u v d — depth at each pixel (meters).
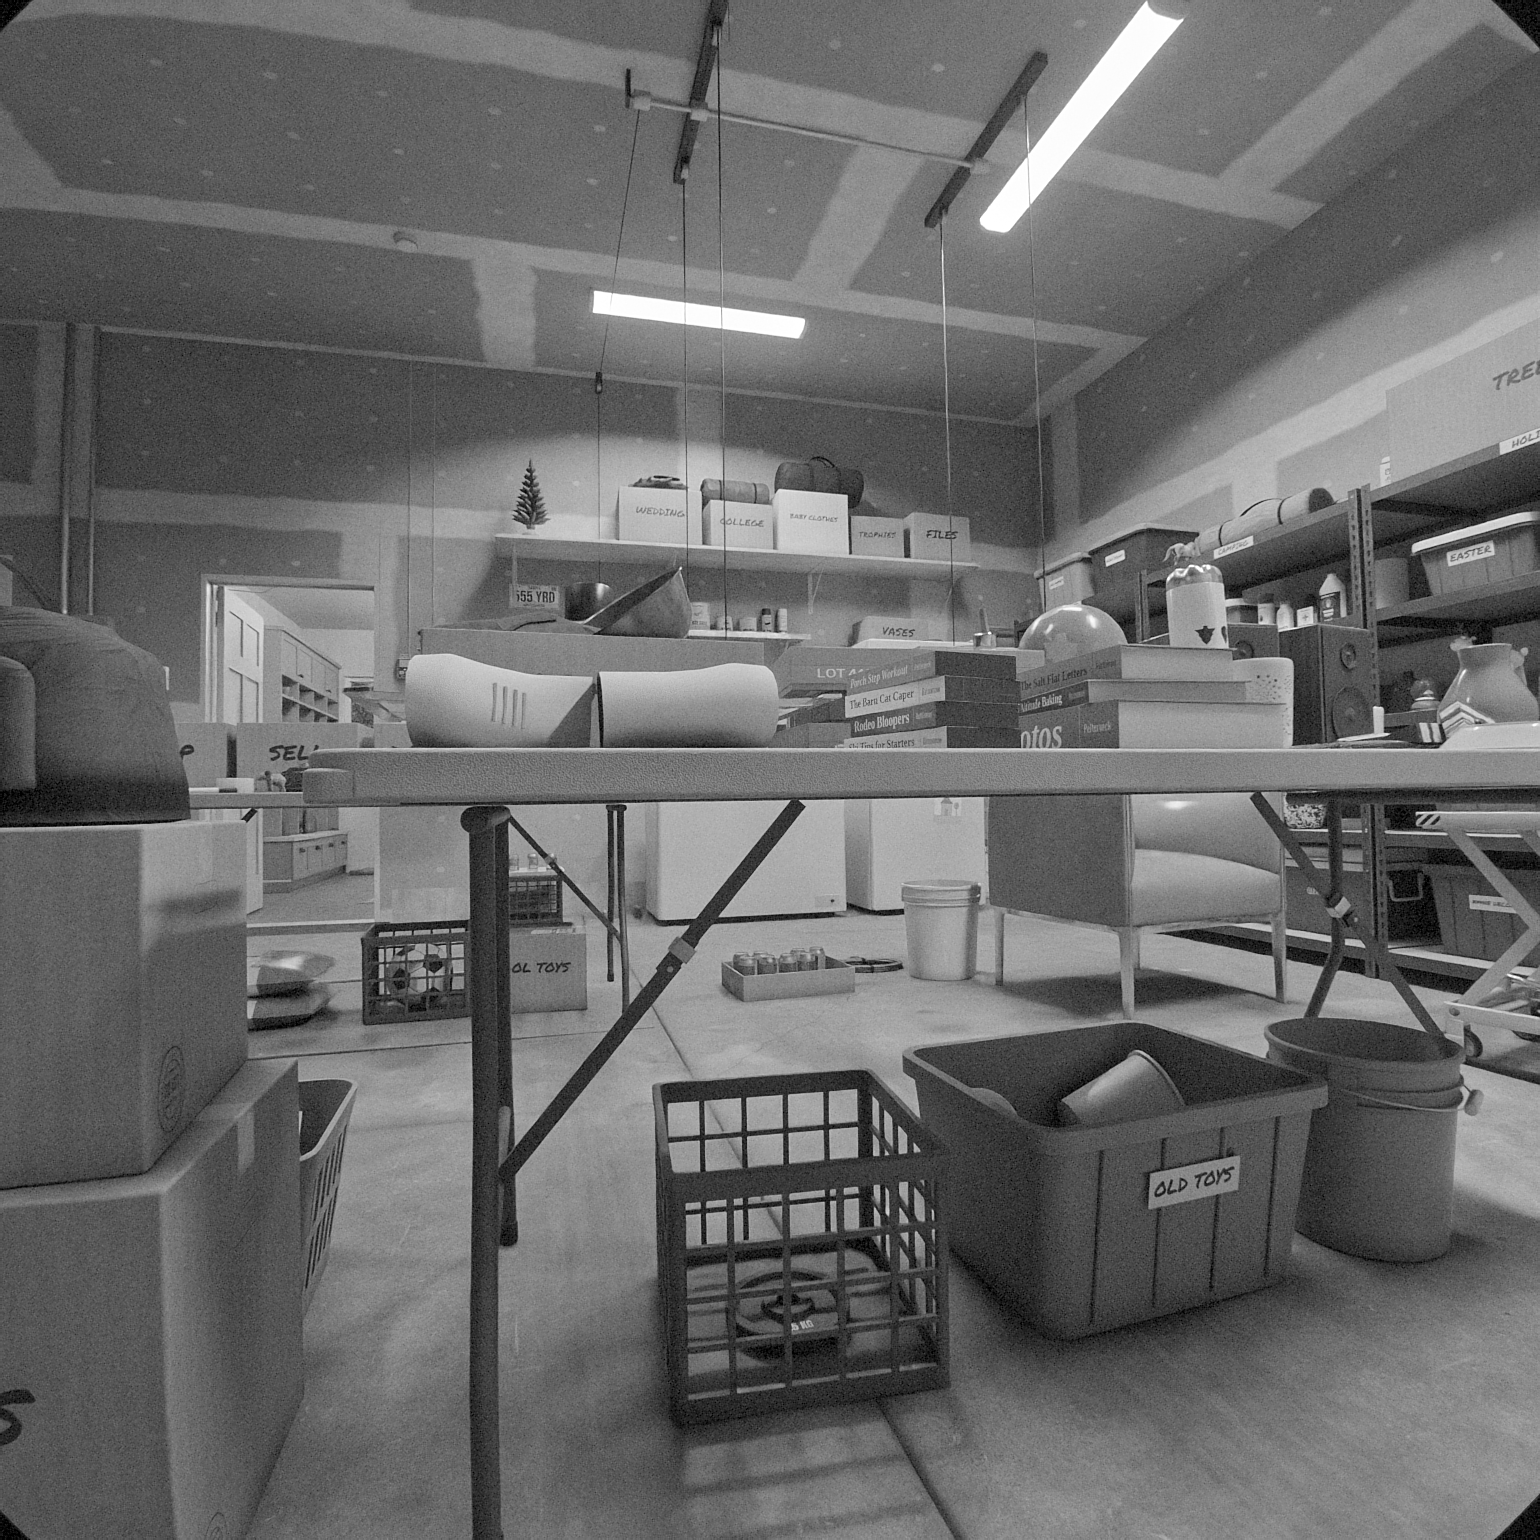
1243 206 3.897
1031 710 1.083
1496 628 3.202
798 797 0.816
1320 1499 0.792
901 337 5.039
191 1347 0.675
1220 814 2.870
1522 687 1.341
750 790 0.751
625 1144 1.717
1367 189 3.668
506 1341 1.077
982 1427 0.912
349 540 5.067
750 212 3.930
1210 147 3.532
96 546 4.719
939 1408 0.943
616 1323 1.114
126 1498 0.621
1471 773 0.977
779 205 3.885
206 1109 0.812
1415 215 3.461
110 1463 0.619
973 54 3.078
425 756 0.683
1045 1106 1.434
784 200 3.852
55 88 3.060
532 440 5.364
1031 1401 0.950
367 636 9.098
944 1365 0.976
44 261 4.109
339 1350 1.058
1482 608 3.007
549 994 2.842
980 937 4.225
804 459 5.831
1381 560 3.408
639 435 5.542
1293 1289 1.151
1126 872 2.522
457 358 5.185
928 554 5.613
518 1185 1.532
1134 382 5.196
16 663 0.673
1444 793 1.437
